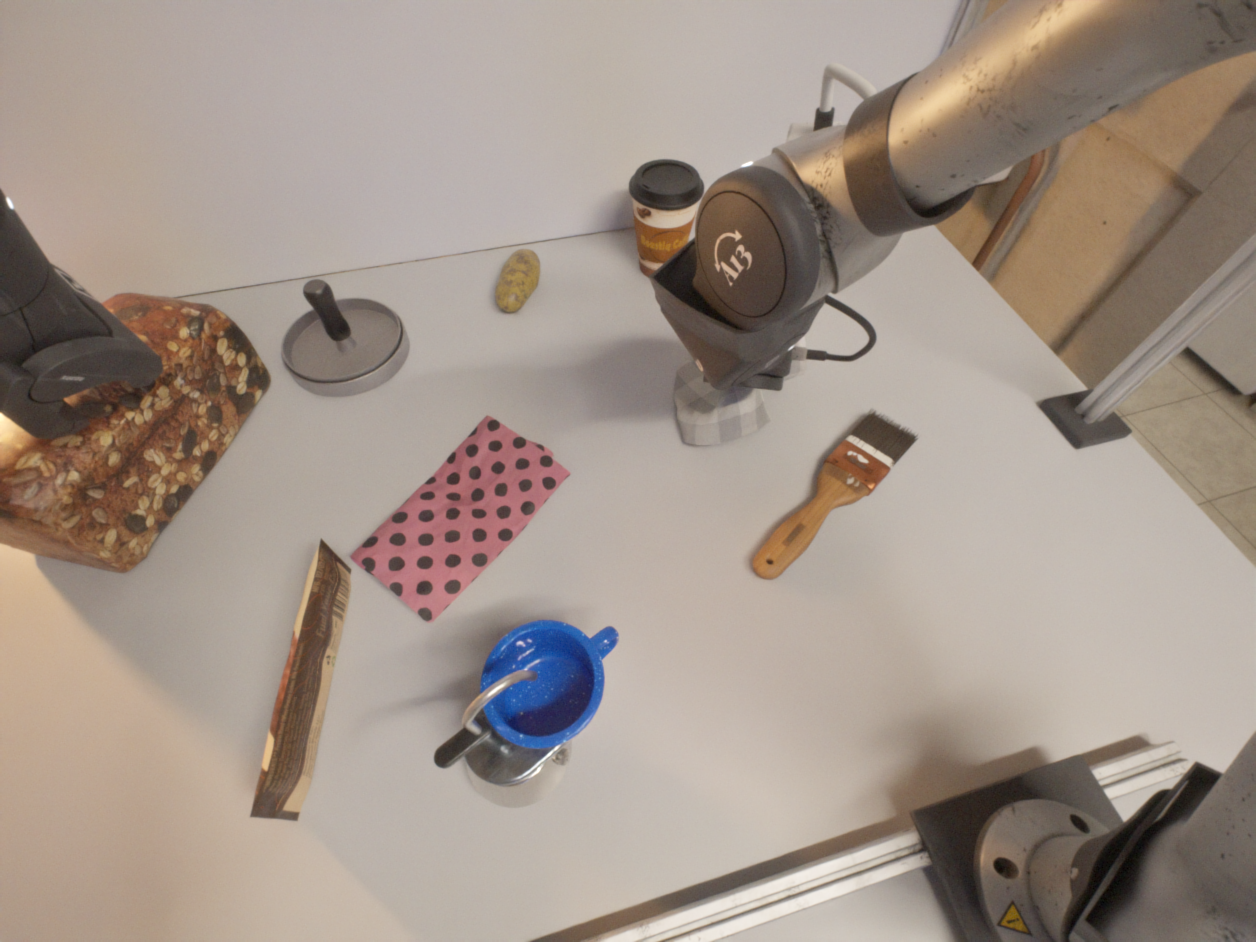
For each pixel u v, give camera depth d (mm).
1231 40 124
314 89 554
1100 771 397
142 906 367
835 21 627
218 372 530
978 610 481
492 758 358
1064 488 548
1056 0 137
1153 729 431
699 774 412
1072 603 485
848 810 400
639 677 448
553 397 605
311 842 387
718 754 419
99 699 436
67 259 620
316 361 612
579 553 506
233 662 452
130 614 472
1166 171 912
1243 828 206
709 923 352
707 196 243
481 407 596
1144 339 980
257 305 679
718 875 379
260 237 654
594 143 666
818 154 212
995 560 506
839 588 490
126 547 472
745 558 505
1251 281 437
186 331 500
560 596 484
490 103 604
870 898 373
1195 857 234
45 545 442
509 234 732
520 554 505
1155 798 309
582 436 577
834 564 502
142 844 385
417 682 445
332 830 391
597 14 565
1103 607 483
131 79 513
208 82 529
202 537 511
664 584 491
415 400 601
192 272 666
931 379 624
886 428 570
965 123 164
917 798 404
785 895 360
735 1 587
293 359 613
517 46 569
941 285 710
